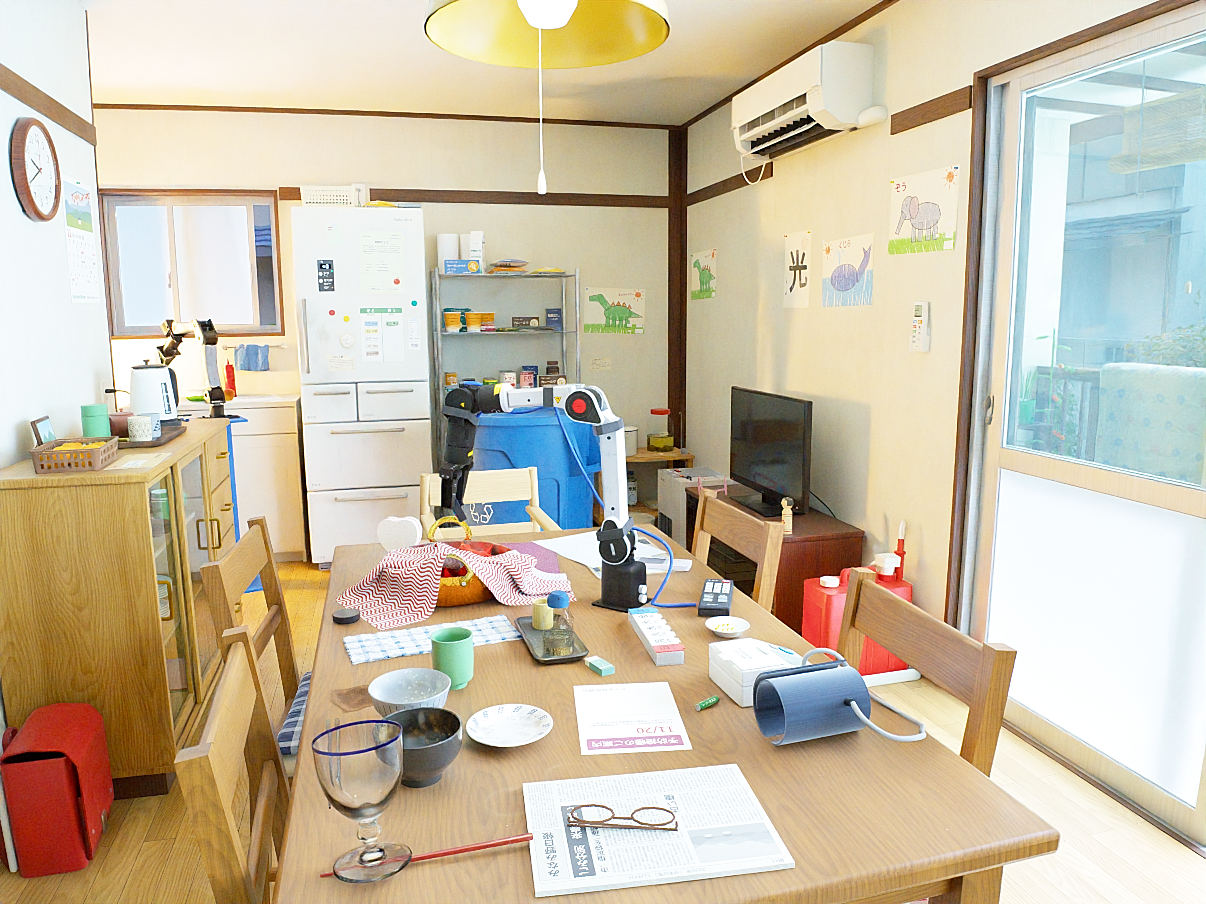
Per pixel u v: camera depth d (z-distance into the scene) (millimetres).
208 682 2661
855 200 3236
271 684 2920
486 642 1480
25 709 2065
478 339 4886
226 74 3762
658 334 5162
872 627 1394
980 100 2533
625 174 4953
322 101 4297
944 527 2814
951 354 2734
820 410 3590
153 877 1878
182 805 2171
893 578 2934
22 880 1848
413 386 4144
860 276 3232
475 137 4701
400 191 4633
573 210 4909
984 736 1111
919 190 2842
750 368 4254
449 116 4628
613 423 1602
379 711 1134
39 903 1774
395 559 1728
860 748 1105
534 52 1530
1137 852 1930
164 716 2159
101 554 2058
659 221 5052
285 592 3913
